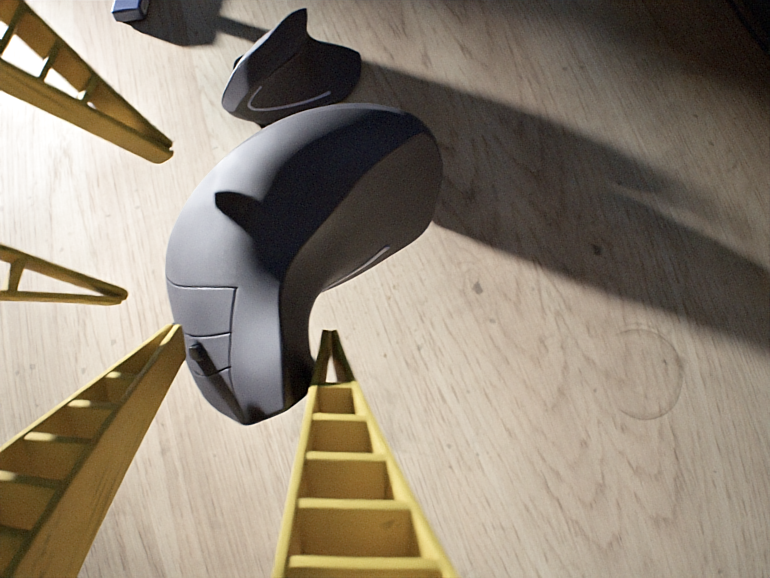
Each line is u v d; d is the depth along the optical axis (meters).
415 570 0.073
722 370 0.367
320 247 0.144
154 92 0.424
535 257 0.388
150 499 0.341
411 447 0.353
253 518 0.340
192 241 0.143
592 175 0.406
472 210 0.397
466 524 0.340
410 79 0.427
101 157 0.408
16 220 0.394
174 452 0.350
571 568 0.332
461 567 0.333
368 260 0.172
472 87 0.426
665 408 0.360
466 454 0.352
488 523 0.340
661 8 0.454
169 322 0.373
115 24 0.445
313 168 0.130
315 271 0.148
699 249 0.391
